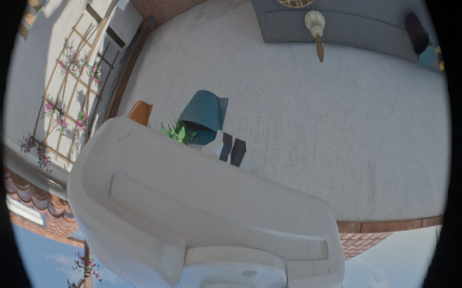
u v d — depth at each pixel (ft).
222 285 0.193
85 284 2.070
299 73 1.812
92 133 3.538
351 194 1.179
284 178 1.559
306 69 1.783
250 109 1.969
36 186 1.548
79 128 3.098
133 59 3.721
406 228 0.650
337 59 1.613
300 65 1.836
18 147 1.102
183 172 0.294
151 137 0.317
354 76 1.449
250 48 2.278
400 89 1.043
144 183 0.242
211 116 1.968
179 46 3.215
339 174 1.299
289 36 1.807
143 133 0.314
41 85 1.734
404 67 1.025
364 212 1.050
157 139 0.321
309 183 1.427
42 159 1.897
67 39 2.273
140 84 3.569
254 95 2.003
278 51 2.045
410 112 0.910
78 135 3.074
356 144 1.276
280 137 1.703
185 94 2.585
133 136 0.296
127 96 3.794
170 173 0.280
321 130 1.511
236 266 0.172
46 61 1.761
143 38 3.907
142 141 0.299
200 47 2.832
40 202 1.734
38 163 1.739
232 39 2.515
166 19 4.133
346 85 1.481
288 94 1.802
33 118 1.584
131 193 0.225
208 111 1.975
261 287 0.214
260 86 2.003
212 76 2.431
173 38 3.506
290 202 0.351
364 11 0.984
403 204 0.780
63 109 2.533
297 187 1.473
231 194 0.305
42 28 1.368
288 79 1.857
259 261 0.178
